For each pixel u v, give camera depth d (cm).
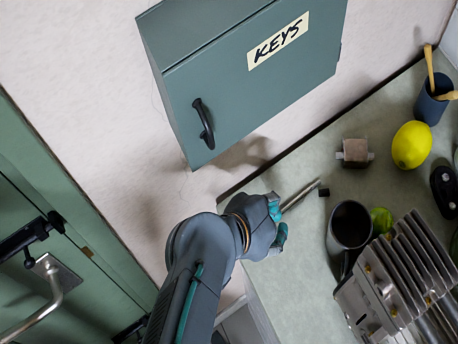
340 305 78.0
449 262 61.0
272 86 62.1
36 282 81.1
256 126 67.4
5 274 73.9
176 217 93.5
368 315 72.5
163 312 50.1
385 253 61.8
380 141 97.2
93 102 57.6
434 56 103.4
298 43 58.4
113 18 50.4
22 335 94.8
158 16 51.5
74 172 65.1
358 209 84.4
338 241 80.9
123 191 75.7
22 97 50.8
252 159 94.7
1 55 45.7
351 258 84.4
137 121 65.1
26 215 66.4
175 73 49.1
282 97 65.8
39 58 48.5
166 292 53.2
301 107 90.8
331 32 61.0
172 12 51.5
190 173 84.1
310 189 93.6
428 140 89.0
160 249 100.0
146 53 56.2
